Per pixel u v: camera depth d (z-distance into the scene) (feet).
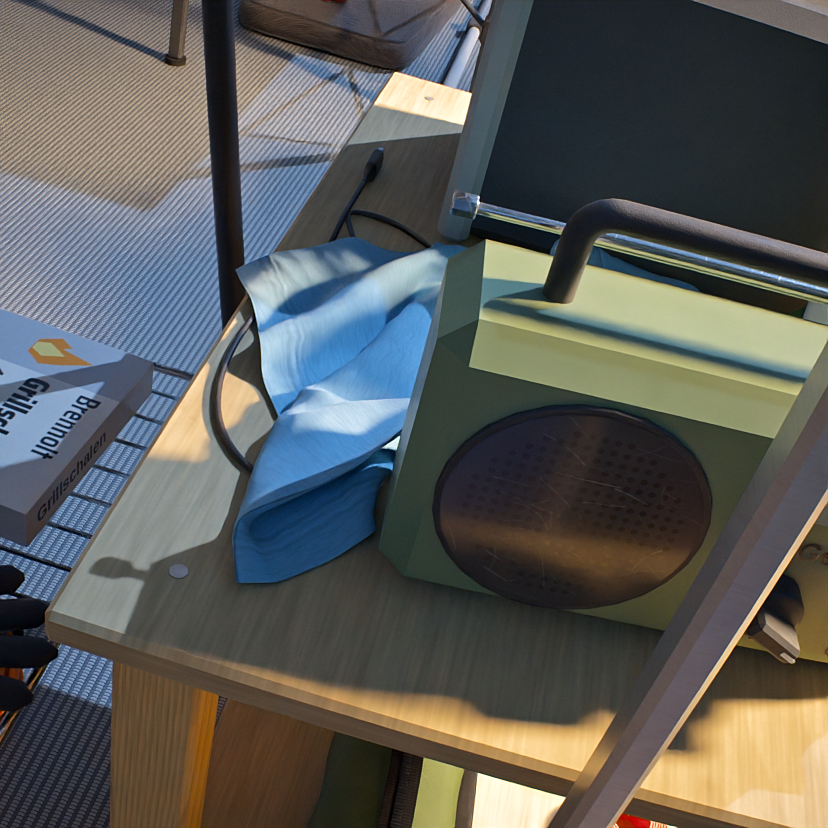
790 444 0.763
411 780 2.064
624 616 1.401
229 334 1.801
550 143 2.010
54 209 5.013
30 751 2.873
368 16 7.343
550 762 1.275
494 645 1.401
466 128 2.018
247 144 5.936
